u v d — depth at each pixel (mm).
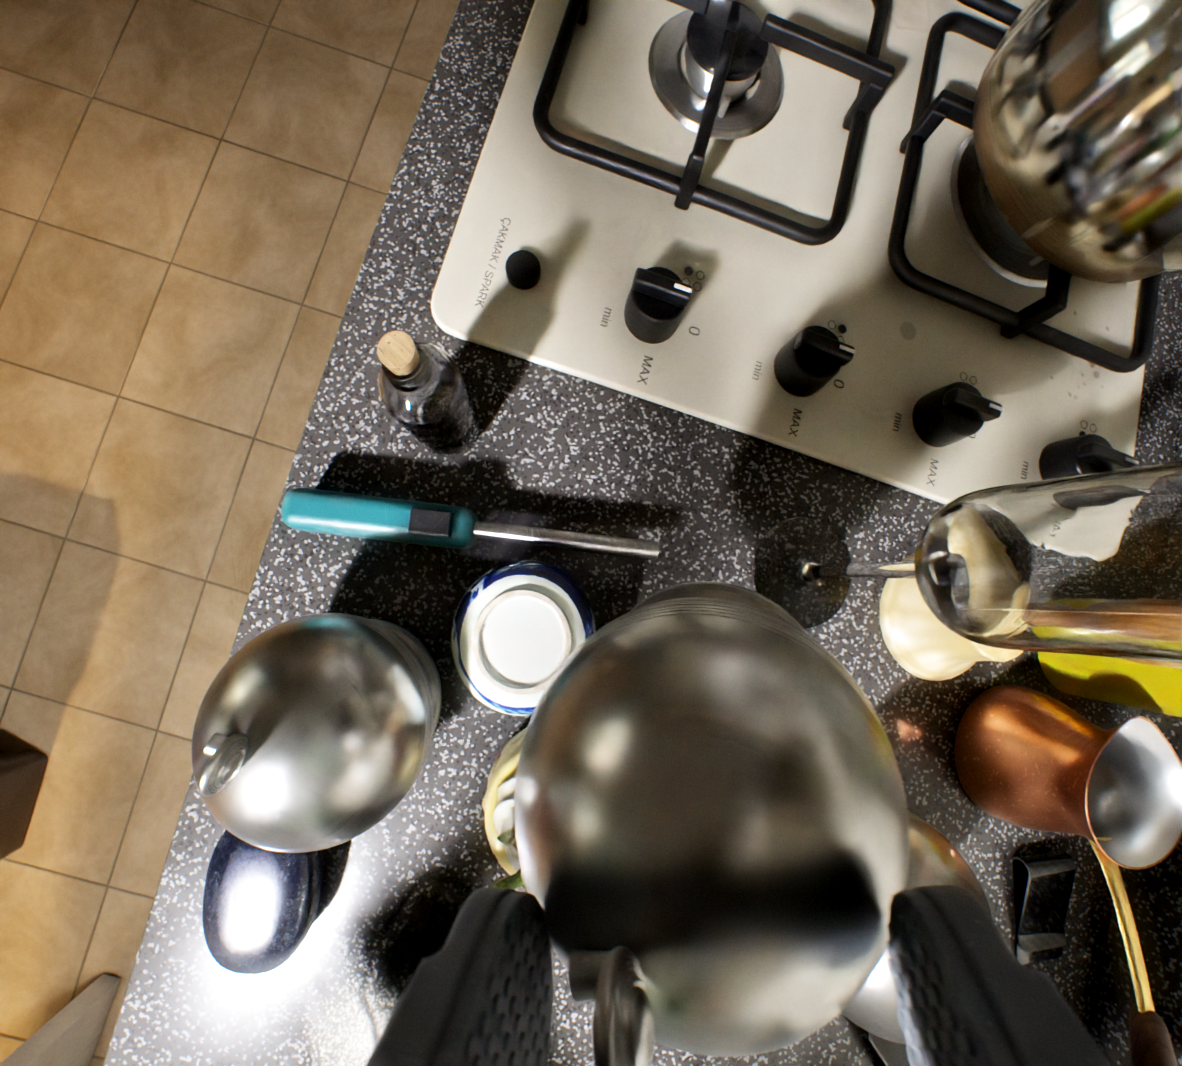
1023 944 308
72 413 1090
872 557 321
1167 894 295
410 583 286
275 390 1147
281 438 1140
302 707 184
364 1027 264
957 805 314
